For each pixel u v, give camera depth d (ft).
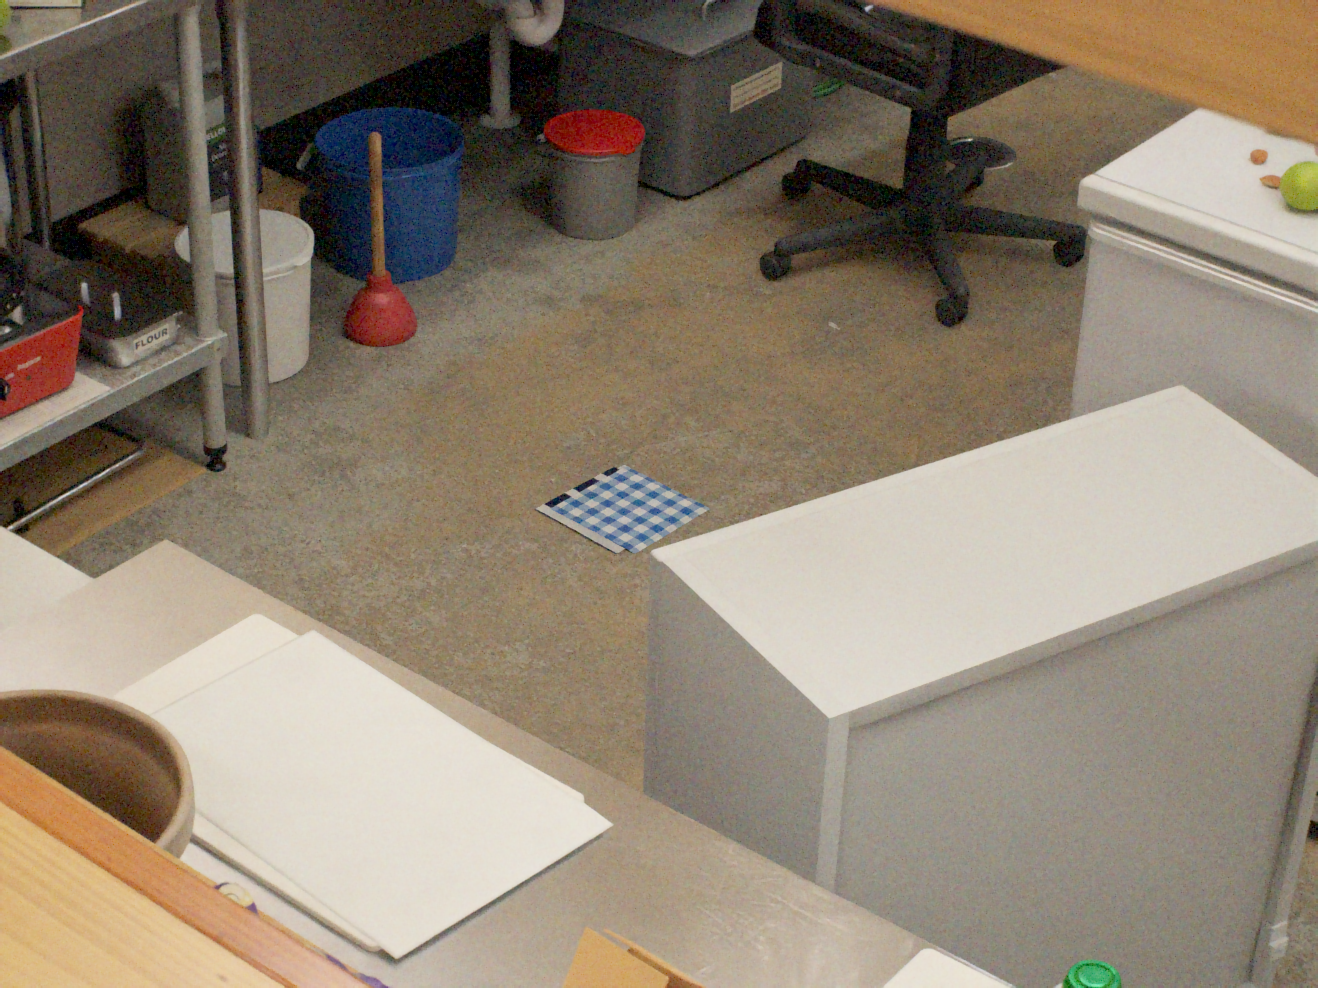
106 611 8.332
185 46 13.101
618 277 16.530
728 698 9.303
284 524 14.084
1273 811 10.559
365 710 7.898
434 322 15.985
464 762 7.703
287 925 7.122
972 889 9.714
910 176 16.572
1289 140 11.751
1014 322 16.182
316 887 7.218
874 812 9.178
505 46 18.098
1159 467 10.085
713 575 9.393
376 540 13.980
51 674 8.043
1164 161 11.510
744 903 7.254
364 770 7.657
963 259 16.868
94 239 15.862
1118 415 10.405
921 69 15.257
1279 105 2.029
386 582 13.655
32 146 15.021
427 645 13.201
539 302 16.229
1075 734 9.574
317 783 7.600
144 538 13.934
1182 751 9.995
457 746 7.765
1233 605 9.703
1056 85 19.258
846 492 9.876
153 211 16.119
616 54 17.222
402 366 15.529
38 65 12.226
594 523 14.148
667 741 9.828
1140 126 18.698
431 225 16.251
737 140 17.606
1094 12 2.103
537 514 14.233
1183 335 11.337
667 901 7.253
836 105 18.824
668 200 17.459
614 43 17.192
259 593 8.442
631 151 16.604
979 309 16.310
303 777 7.621
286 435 14.846
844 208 17.432
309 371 15.454
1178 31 2.060
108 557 13.774
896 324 16.117
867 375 15.583
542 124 18.416
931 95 15.152
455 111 18.540
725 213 17.320
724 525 14.191
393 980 6.953
